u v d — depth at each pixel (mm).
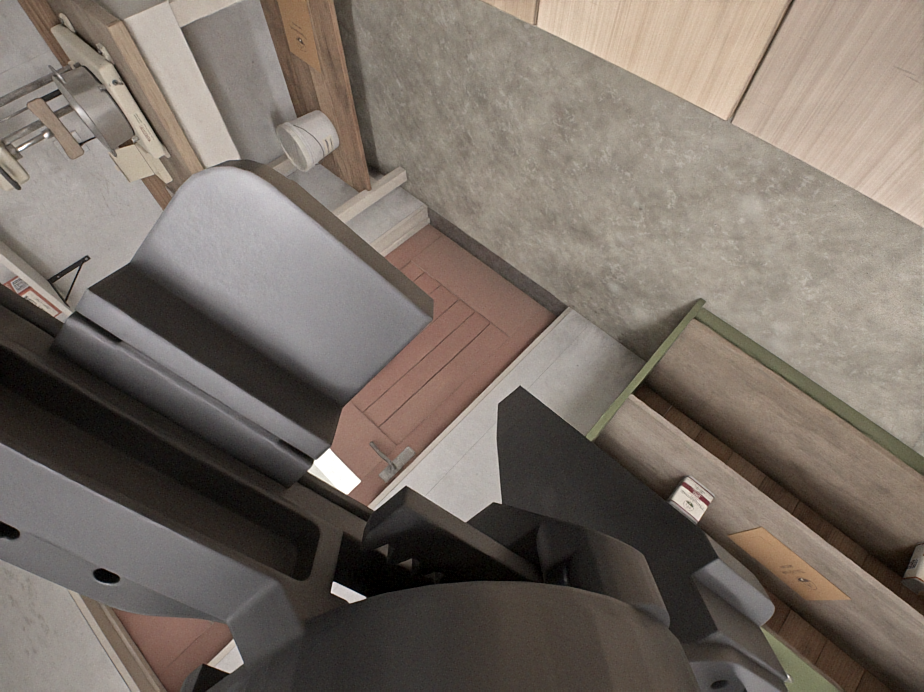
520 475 130
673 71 295
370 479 1830
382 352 58
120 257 2042
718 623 79
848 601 1272
